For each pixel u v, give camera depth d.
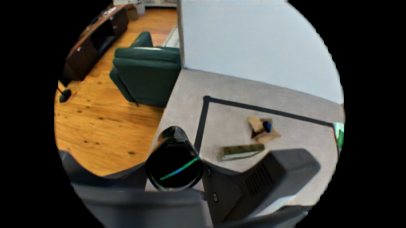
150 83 1.107
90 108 1.612
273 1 0.407
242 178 0.060
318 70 0.608
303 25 0.446
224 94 0.722
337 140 0.594
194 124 0.623
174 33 2.564
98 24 1.778
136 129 1.505
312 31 0.450
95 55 1.916
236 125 0.631
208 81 0.765
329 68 0.569
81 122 1.504
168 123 0.619
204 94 0.716
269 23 0.491
